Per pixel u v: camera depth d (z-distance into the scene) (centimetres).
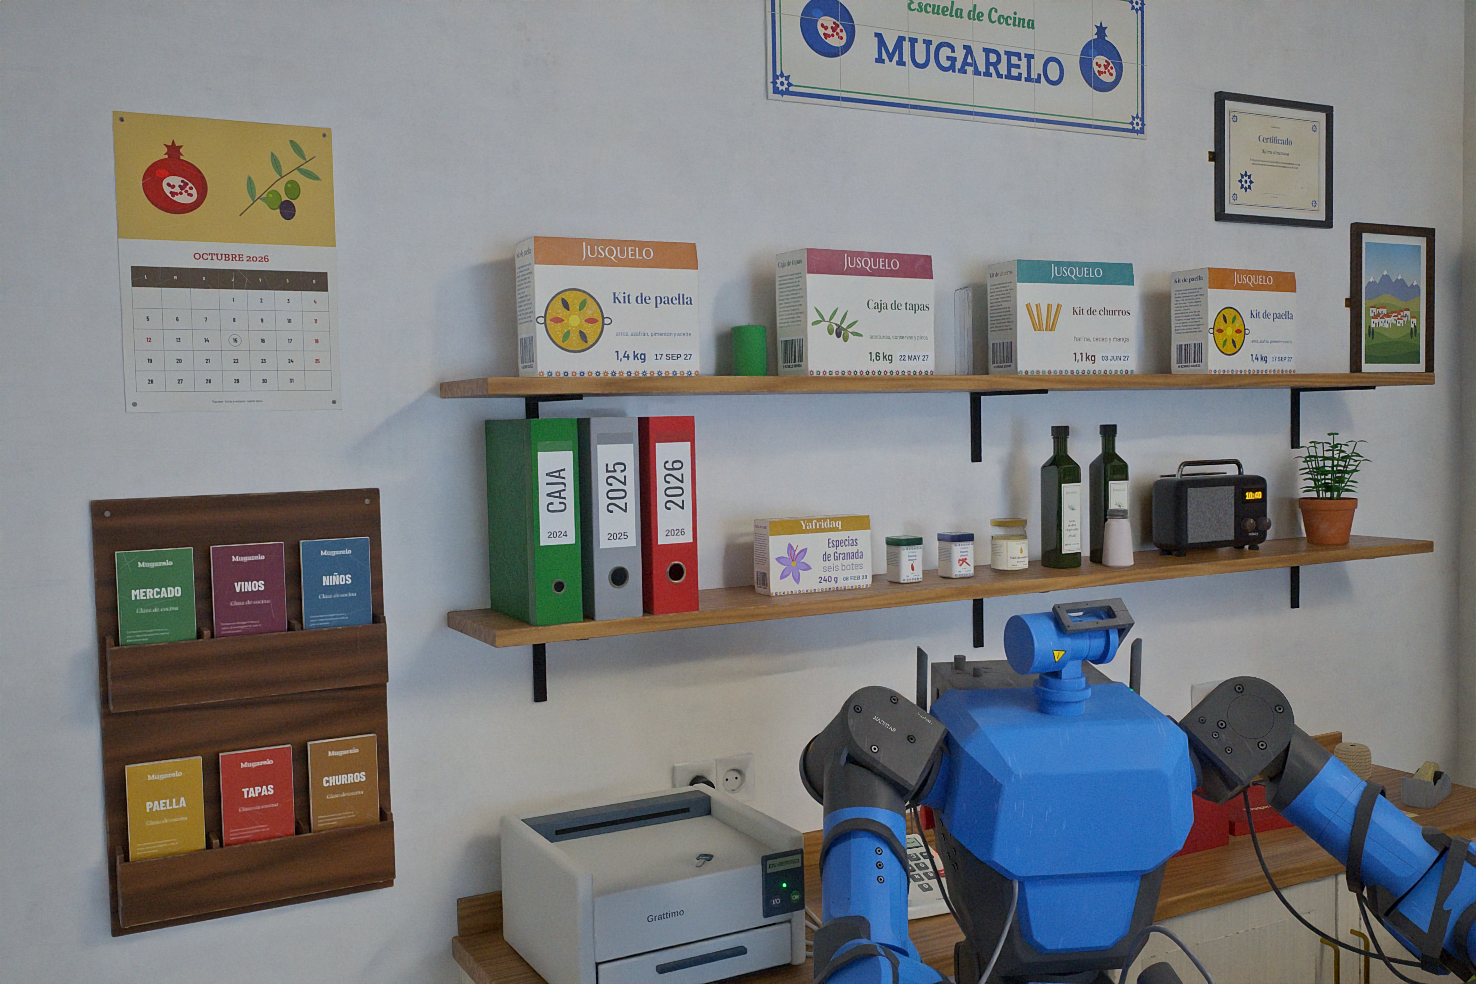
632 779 230.3
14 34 182.4
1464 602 334.0
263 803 197.6
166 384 192.9
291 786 199.4
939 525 258.8
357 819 204.2
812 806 247.7
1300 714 309.3
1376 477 318.6
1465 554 333.2
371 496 206.3
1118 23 274.1
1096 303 251.5
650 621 204.2
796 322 224.3
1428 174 323.2
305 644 197.2
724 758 237.1
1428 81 321.9
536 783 222.1
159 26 190.8
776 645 242.7
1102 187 274.9
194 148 193.4
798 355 224.3
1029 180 265.9
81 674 189.4
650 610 205.9
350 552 202.1
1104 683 161.6
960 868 152.1
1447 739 335.2
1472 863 141.9
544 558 196.3
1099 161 274.2
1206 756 151.8
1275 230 299.2
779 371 229.4
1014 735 146.3
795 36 238.7
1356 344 310.8
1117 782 144.9
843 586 229.8
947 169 256.4
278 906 202.1
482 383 192.6
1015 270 244.5
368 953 210.0
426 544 211.8
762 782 242.4
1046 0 265.0
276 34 198.3
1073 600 275.5
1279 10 297.1
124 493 191.1
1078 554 254.8
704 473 234.5
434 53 209.4
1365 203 313.0
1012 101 262.0
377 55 205.3
